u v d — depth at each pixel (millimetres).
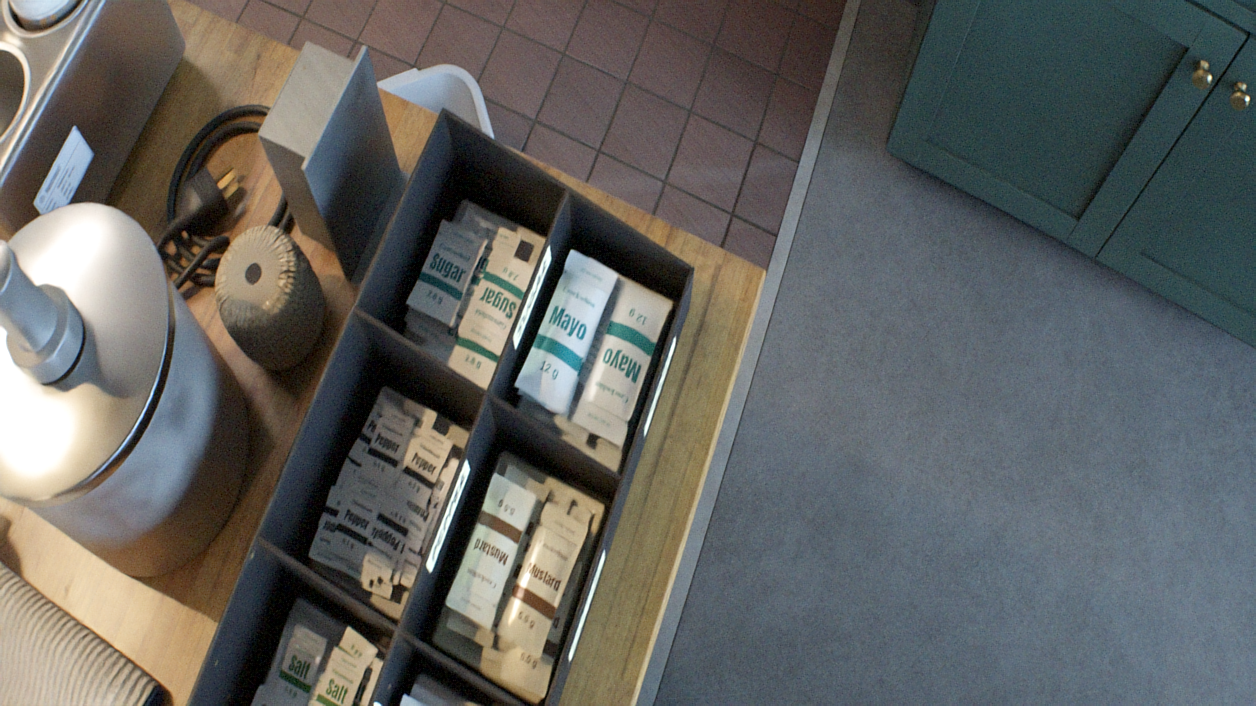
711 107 2106
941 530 1816
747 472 1842
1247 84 1435
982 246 2019
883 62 2165
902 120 1894
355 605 595
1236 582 1795
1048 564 1800
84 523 566
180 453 596
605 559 685
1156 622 1766
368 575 652
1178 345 1962
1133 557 1808
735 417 1876
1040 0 1536
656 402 718
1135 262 1871
